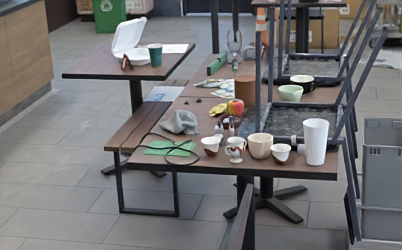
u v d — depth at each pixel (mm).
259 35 2243
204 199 3694
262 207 3574
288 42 3467
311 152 2239
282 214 3452
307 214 3478
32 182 4008
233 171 2279
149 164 2343
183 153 2404
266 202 3554
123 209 3581
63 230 3432
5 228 3480
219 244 3232
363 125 3012
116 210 3616
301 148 2334
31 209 3672
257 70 2297
